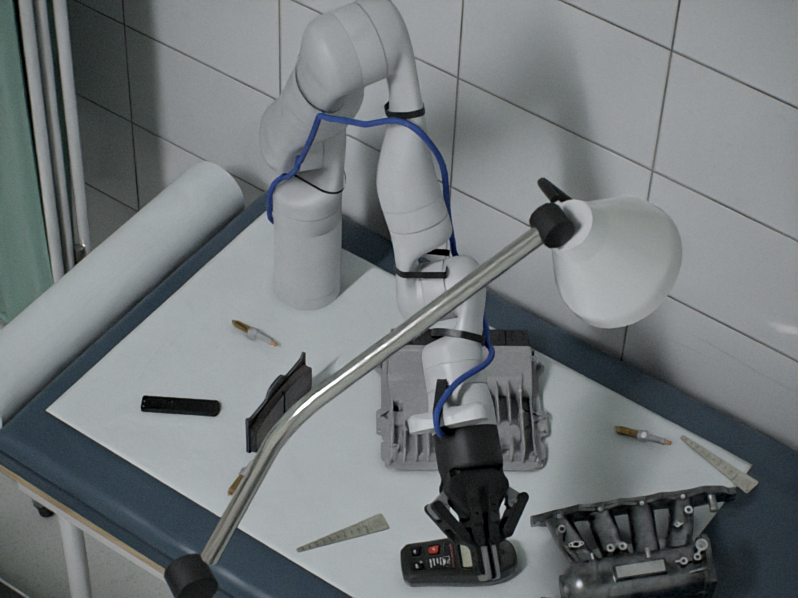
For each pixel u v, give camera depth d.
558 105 2.628
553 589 2.512
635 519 2.529
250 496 1.862
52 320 2.787
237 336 2.783
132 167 3.302
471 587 2.511
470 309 2.326
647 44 2.469
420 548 2.518
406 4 2.681
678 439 2.685
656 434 2.689
